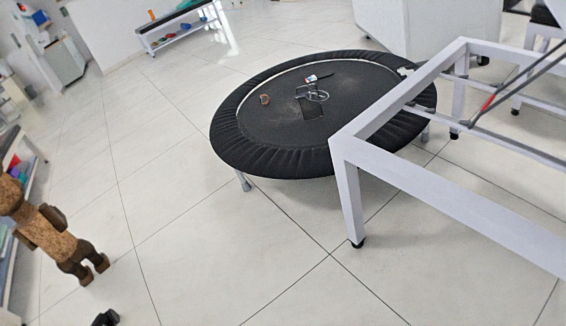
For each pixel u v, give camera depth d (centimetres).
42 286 108.7
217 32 378.0
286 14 349.6
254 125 118.1
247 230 106.1
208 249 103.9
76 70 492.0
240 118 125.6
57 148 238.6
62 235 90.6
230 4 577.7
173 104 218.9
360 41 215.0
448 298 68.1
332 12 303.5
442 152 107.9
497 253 72.0
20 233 79.5
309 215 103.8
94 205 146.3
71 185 172.8
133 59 433.9
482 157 99.8
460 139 110.1
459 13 122.8
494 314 60.4
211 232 109.8
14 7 371.6
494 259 71.1
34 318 95.1
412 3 119.9
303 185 115.8
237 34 333.6
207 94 212.9
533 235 33.0
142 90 276.8
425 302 69.5
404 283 75.5
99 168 177.5
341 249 90.0
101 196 151.0
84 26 364.7
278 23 321.9
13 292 109.8
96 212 140.7
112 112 256.8
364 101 110.2
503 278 66.2
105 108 275.8
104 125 237.0
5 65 543.5
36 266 120.5
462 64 87.7
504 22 188.3
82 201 153.3
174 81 263.6
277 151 97.6
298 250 94.0
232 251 100.5
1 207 70.2
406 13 123.1
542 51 115.3
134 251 112.2
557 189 78.6
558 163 42.6
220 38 343.2
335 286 81.1
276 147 102.8
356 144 58.0
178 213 122.9
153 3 411.8
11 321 85.5
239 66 240.1
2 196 69.8
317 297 80.0
